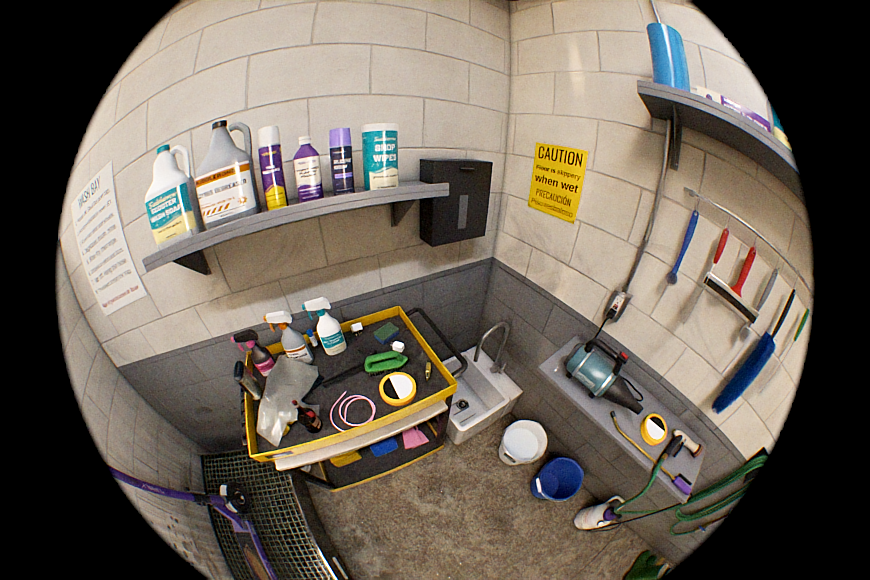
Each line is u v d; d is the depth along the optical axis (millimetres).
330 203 520
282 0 202
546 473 1025
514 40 629
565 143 703
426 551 628
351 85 534
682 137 311
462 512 863
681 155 341
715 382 307
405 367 825
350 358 843
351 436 570
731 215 229
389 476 1063
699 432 313
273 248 672
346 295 923
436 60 599
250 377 552
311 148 491
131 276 316
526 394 1291
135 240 302
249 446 421
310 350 855
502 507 869
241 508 444
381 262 938
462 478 1066
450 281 1204
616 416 536
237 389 799
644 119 400
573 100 588
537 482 837
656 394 546
